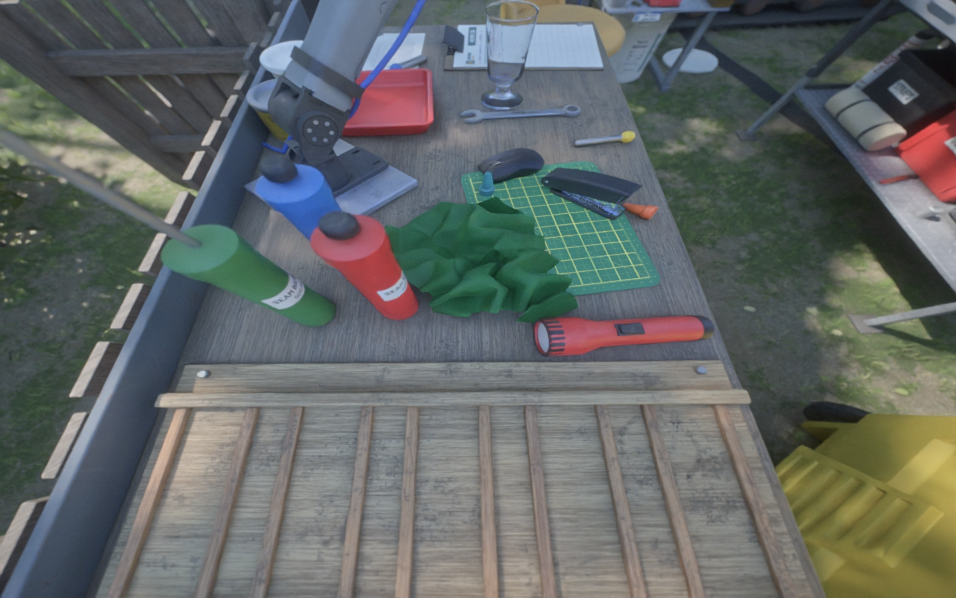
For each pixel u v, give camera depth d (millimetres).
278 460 320
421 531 292
